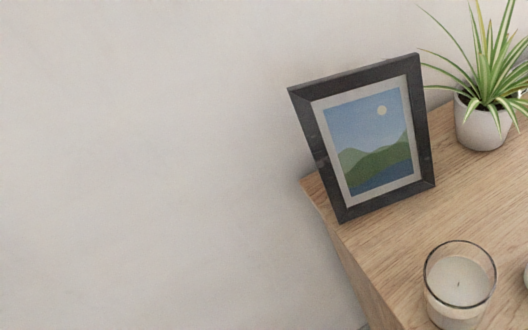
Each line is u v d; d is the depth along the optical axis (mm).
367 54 531
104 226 441
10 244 388
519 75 537
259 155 521
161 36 359
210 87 419
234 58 416
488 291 382
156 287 551
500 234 493
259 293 726
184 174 465
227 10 381
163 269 538
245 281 675
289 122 518
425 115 469
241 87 442
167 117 409
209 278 611
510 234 492
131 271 505
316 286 852
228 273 633
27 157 351
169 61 377
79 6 309
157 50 364
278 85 472
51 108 339
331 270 850
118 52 345
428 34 583
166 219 489
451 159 592
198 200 503
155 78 378
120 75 357
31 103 328
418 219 514
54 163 368
